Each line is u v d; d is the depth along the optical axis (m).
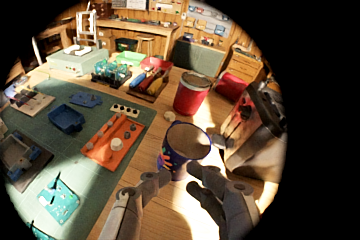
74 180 0.256
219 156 0.318
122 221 0.067
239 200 0.061
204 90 0.324
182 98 0.360
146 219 0.224
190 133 0.257
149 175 0.125
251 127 0.206
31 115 0.353
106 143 0.314
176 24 2.034
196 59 2.229
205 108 0.436
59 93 0.437
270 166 0.215
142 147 0.320
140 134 0.343
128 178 0.270
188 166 0.126
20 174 0.238
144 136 0.343
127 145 0.314
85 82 0.492
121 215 0.072
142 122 0.371
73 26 2.163
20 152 0.269
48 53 1.507
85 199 0.235
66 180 0.255
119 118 0.349
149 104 0.428
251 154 0.208
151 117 0.387
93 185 0.253
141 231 0.211
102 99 0.426
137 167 0.287
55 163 0.275
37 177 0.251
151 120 0.379
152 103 0.433
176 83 0.527
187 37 2.082
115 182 0.261
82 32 0.556
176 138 0.279
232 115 0.283
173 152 0.202
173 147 0.308
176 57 2.216
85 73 0.524
